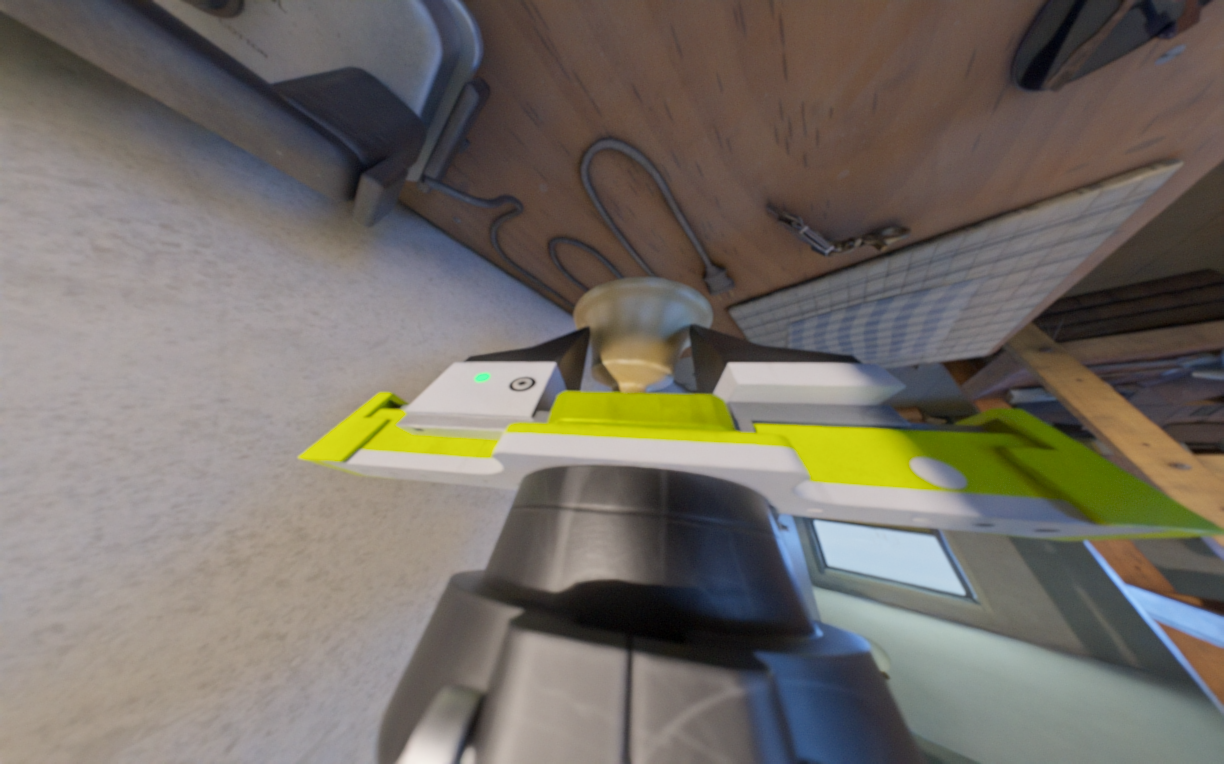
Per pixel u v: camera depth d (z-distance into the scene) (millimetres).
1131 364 830
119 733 88
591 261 261
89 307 106
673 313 120
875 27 117
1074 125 143
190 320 123
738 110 147
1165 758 1167
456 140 141
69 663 86
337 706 123
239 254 142
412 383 187
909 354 375
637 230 224
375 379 171
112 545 96
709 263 244
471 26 113
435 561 167
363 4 94
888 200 187
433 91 119
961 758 253
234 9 95
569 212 212
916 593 2473
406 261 210
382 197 103
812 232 190
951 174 169
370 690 132
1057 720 1329
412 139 118
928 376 1802
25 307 97
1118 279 924
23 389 92
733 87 138
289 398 140
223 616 108
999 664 1742
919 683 1518
